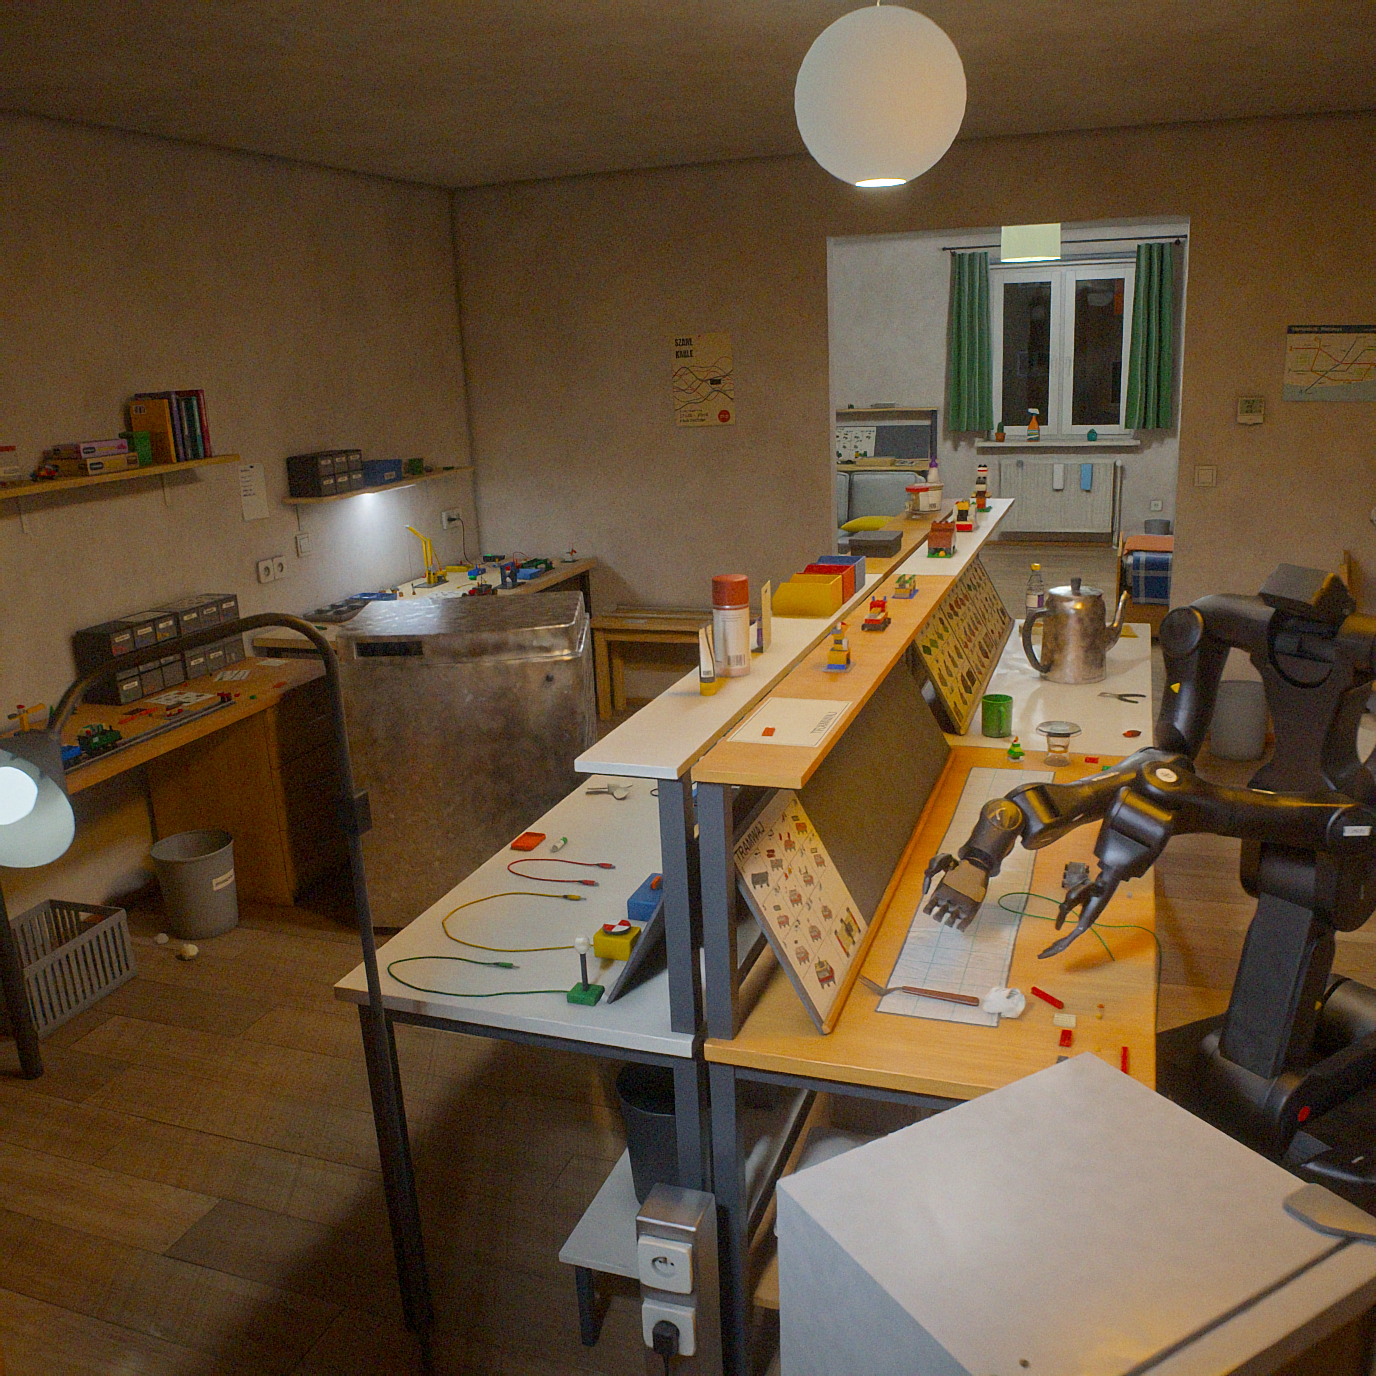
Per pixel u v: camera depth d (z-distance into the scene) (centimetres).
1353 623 194.4
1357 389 482.5
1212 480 509.9
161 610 414.7
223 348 448.6
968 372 1010.9
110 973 359.9
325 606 508.4
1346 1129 213.4
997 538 1056.2
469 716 366.9
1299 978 213.8
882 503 880.4
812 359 552.7
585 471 604.7
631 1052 193.5
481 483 625.6
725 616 216.7
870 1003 194.7
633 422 589.4
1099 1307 115.6
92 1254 250.9
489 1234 254.0
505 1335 226.7
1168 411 965.4
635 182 557.2
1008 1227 127.1
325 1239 254.0
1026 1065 175.8
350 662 367.2
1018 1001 188.0
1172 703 223.2
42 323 371.8
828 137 267.0
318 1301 236.6
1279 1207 127.3
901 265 1020.8
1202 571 521.6
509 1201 264.0
